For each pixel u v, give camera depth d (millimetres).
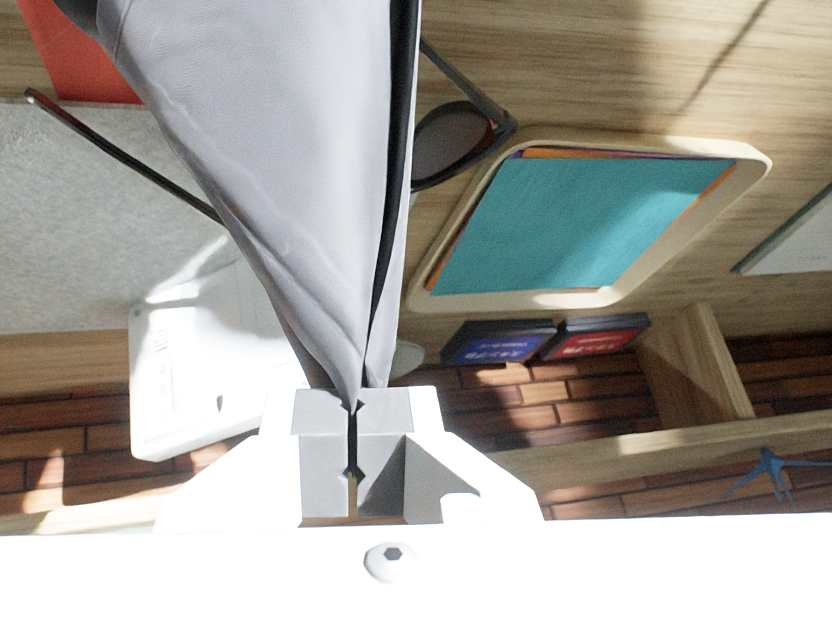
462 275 482
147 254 399
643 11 314
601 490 647
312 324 124
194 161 136
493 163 361
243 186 130
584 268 510
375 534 83
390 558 77
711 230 522
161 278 424
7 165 316
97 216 360
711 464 676
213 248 407
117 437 554
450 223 416
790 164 459
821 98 400
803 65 371
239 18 137
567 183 406
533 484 583
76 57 277
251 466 106
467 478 105
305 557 79
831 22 345
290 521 119
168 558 78
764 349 784
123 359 520
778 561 81
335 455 118
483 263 473
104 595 73
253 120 131
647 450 552
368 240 129
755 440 605
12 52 269
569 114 369
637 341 712
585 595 75
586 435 671
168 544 80
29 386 530
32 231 361
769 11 330
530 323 599
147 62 150
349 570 77
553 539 83
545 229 449
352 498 491
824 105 407
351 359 123
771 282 640
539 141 352
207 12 140
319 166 128
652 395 704
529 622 72
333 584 75
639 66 346
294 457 115
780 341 797
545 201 419
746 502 683
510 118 303
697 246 542
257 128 131
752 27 337
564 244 472
